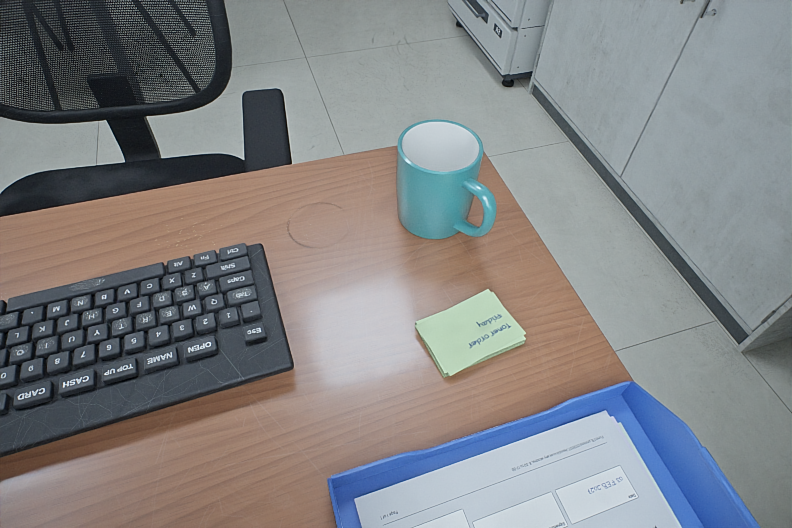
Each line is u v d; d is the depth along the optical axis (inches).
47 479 14.80
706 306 56.15
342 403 16.53
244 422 16.03
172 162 39.89
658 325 54.40
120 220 21.13
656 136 57.00
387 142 71.94
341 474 14.12
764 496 43.90
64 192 37.12
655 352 52.34
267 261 20.05
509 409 16.59
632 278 58.24
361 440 15.80
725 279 52.38
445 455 15.37
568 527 14.14
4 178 64.93
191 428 15.86
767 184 45.70
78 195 36.98
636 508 14.51
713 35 47.51
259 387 16.78
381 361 17.51
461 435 16.01
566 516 14.31
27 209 36.03
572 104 70.33
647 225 62.23
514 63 77.29
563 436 15.73
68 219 21.07
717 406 48.89
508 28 73.92
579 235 62.10
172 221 21.19
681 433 14.39
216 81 37.91
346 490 14.66
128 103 39.20
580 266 59.08
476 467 15.06
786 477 44.96
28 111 37.43
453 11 89.72
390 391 16.84
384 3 97.96
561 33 69.15
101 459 15.20
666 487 15.01
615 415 16.33
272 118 32.47
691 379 50.57
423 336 17.77
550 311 19.02
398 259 20.33
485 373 17.36
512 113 77.21
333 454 15.51
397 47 88.03
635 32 56.53
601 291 56.95
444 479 14.82
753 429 47.59
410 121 75.13
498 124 75.39
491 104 78.48
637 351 52.34
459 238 21.13
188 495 14.66
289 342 17.85
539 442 15.59
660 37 53.41
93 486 14.72
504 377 17.29
